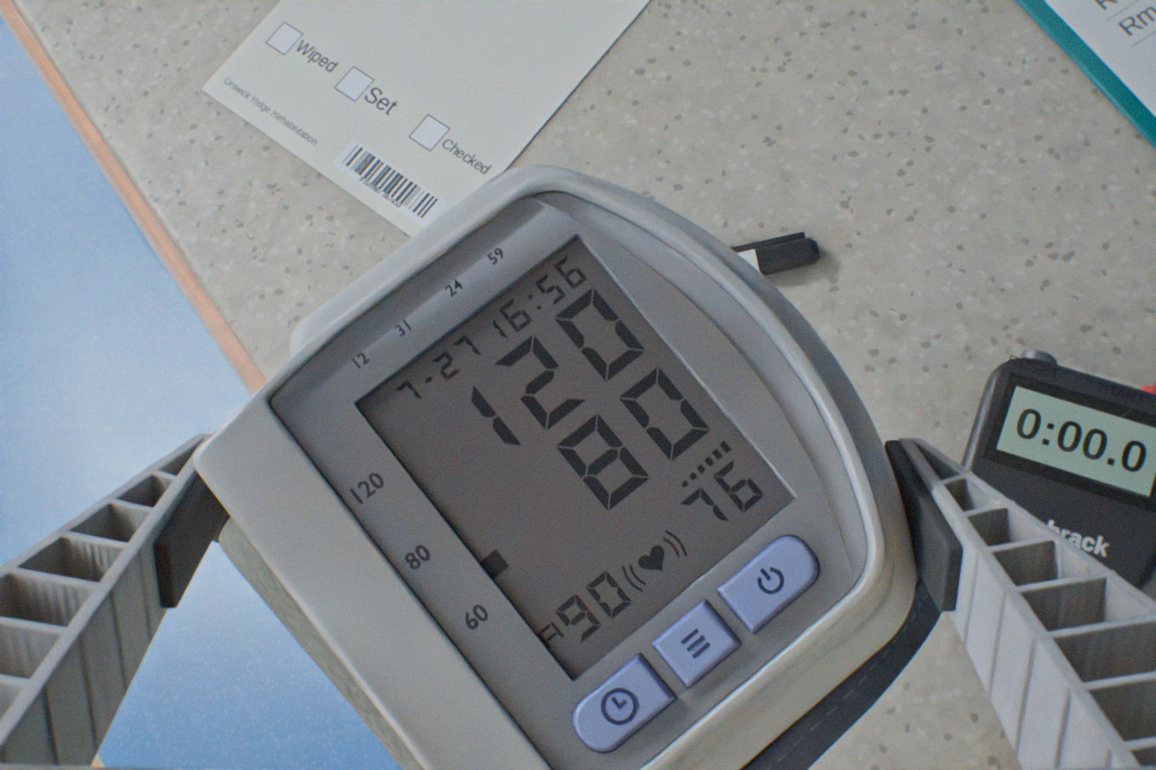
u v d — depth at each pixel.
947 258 0.416
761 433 0.160
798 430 0.161
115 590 0.135
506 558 0.156
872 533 0.156
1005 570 0.145
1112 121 0.420
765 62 0.454
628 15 0.471
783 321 0.164
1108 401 0.371
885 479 0.162
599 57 0.468
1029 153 0.422
